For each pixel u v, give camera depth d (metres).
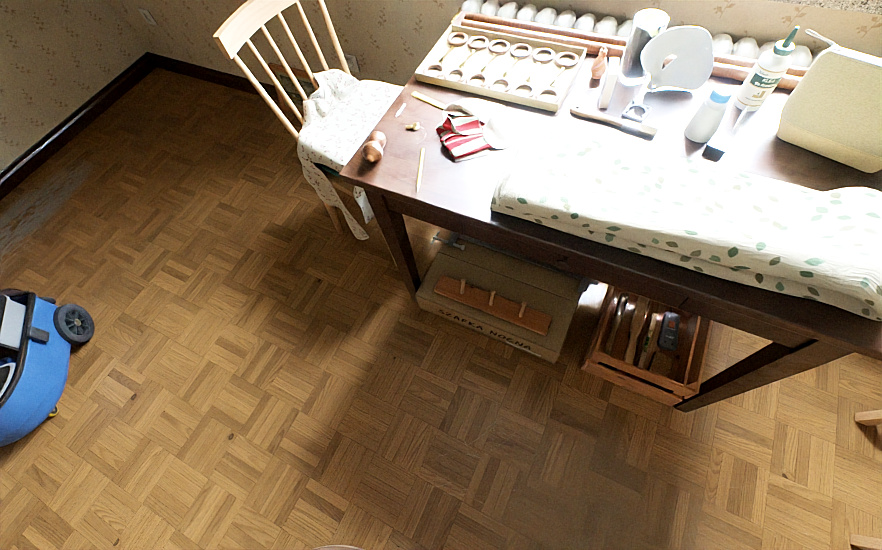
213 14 1.971
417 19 1.496
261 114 2.260
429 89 1.061
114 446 1.450
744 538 1.140
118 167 2.171
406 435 1.365
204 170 2.091
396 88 1.324
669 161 0.851
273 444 1.396
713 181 0.813
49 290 1.820
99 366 1.610
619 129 0.924
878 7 0.911
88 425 1.498
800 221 0.736
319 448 1.374
